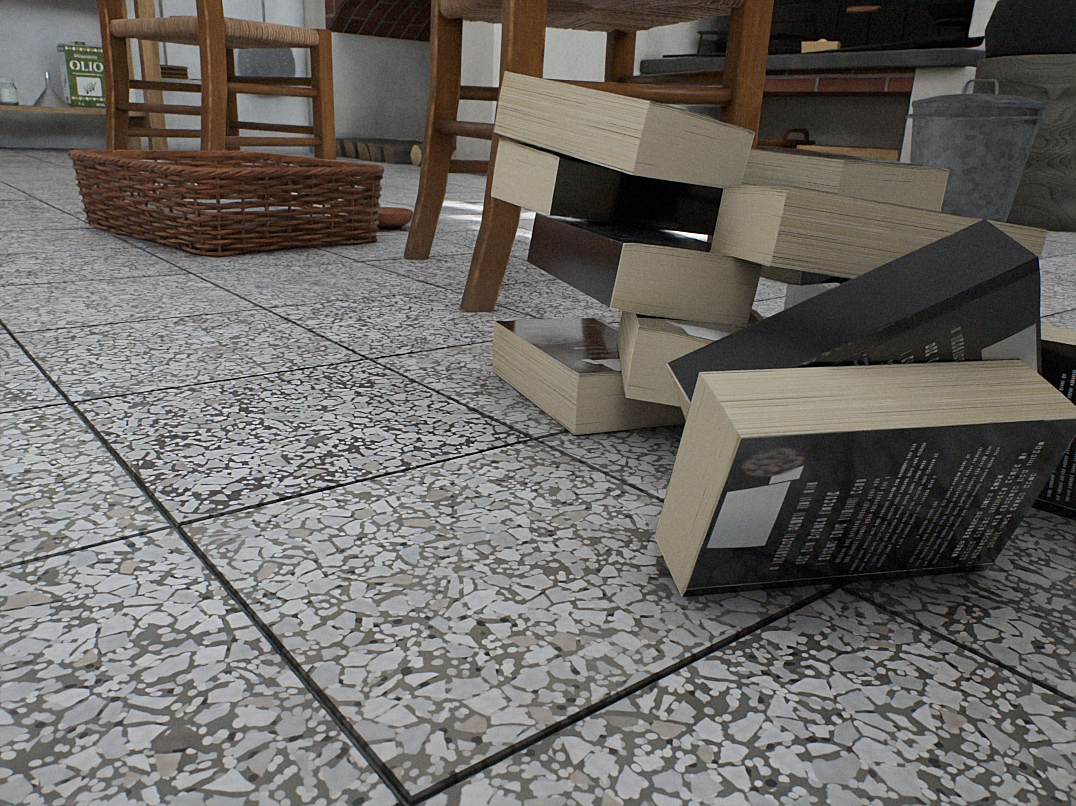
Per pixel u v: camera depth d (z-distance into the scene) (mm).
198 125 4106
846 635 399
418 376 764
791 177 674
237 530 474
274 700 339
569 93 619
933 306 407
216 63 1802
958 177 1874
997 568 468
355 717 332
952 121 1847
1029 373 424
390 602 410
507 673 361
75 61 3531
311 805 290
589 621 401
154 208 1373
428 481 546
